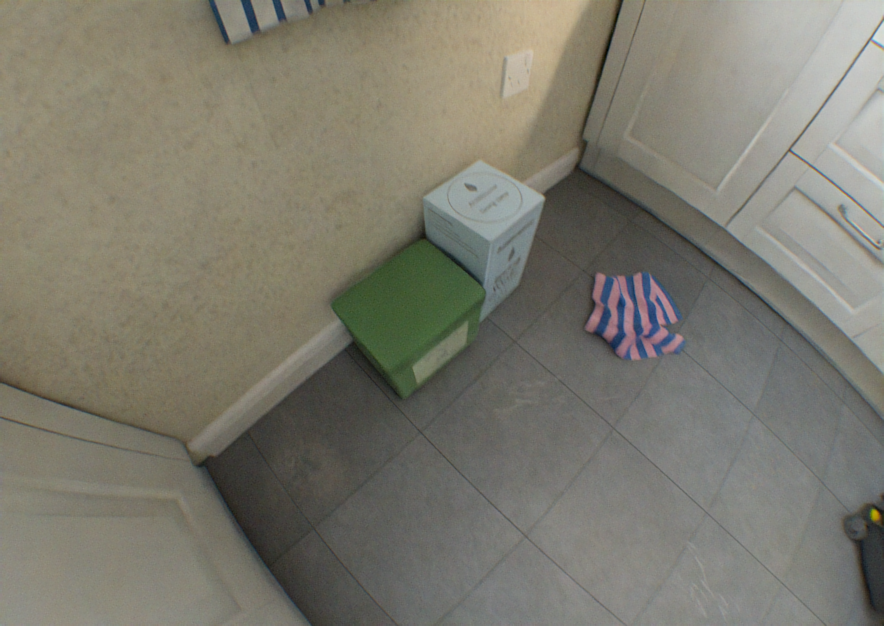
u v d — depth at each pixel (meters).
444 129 0.552
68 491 0.239
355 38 0.326
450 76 0.470
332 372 0.754
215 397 0.566
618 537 0.580
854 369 0.675
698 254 0.922
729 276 0.884
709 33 0.493
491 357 0.770
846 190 0.463
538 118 0.734
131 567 0.244
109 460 0.325
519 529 0.598
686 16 0.502
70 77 0.157
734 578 0.511
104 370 0.347
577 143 0.995
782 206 0.613
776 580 0.492
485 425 0.698
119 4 0.148
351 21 0.307
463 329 0.673
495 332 0.800
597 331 0.774
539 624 0.508
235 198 0.366
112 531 0.256
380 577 0.555
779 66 0.432
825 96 0.395
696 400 0.708
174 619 0.242
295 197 0.435
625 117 0.792
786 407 0.685
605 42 0.681
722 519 0.576
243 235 0.410
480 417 0.706
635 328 0.794
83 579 0.183
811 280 0.639
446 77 0.467
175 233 0.332
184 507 0.409
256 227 0.418
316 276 0.577
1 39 0.097
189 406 0.523
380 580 0.553
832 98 0.387
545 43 0.551
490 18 0.427
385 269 0.643
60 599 0.149
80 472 0.266
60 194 0.205
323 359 0.750
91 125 0.195
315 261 0.551
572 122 0.869
